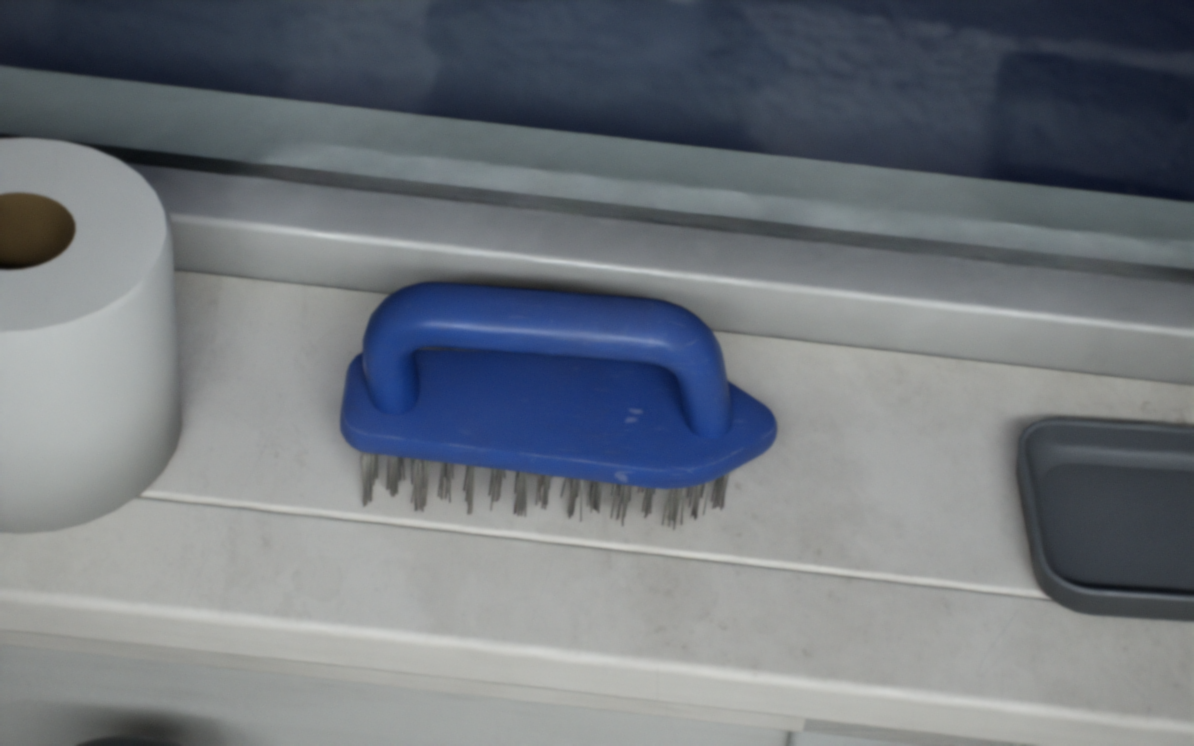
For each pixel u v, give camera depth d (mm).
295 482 884
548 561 867
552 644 838
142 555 852
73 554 849
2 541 851
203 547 857
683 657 839
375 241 950
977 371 963
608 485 897
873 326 961
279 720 959
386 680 918
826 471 913
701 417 862
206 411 907
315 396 919
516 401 875
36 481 835
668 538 880
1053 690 844
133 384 832
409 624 839
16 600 835
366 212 960
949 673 845
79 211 836
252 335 941
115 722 966
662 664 837
